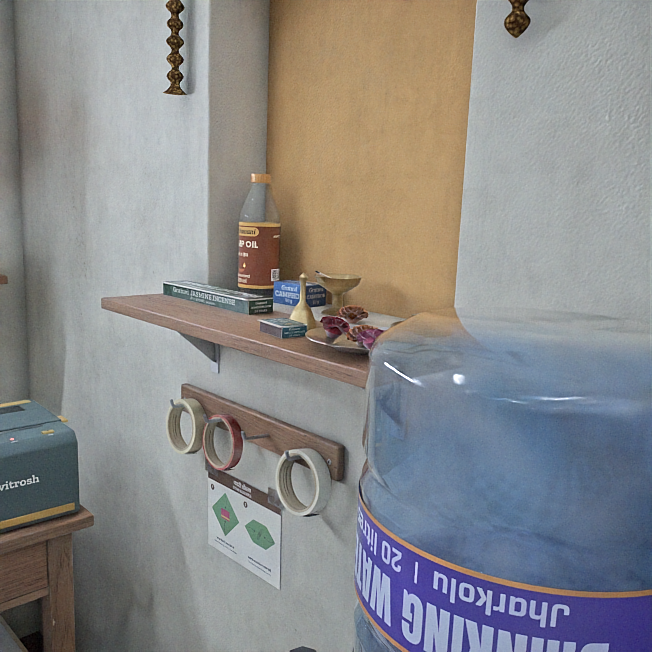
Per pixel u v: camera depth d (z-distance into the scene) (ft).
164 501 4.337
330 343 2.511
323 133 3.526
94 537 5.199
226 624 3.940
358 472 3.016
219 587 3.956
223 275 3.807
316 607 3.323
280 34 3.692
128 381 4.538
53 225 5.189
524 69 2.253
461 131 2.915
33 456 3.859
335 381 3.067
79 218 4.844
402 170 3.170
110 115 4.361
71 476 4.029
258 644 3.720
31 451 3.848
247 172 3.808
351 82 3.349
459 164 2.938
